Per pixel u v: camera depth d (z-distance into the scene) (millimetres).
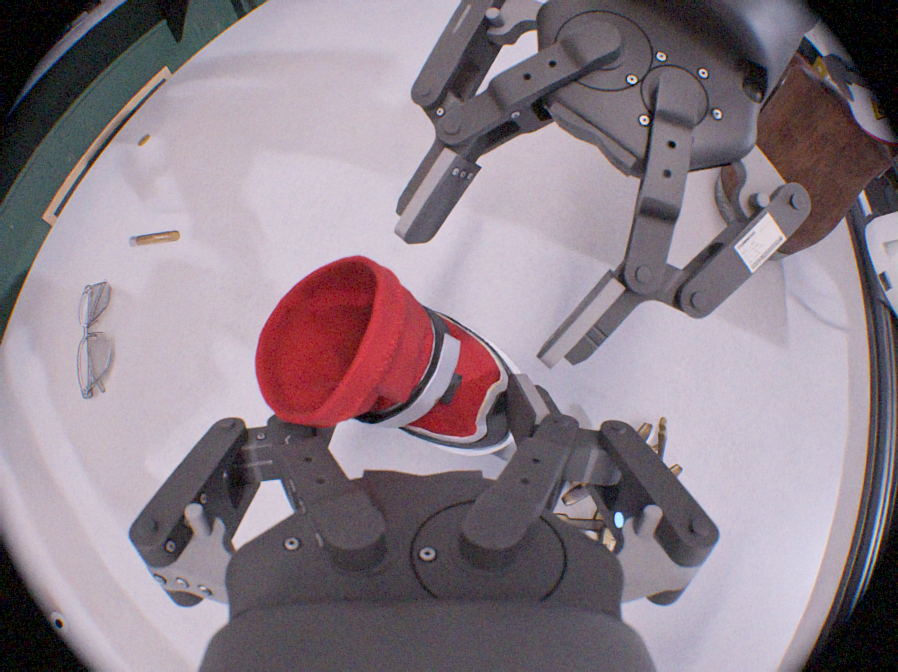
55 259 319
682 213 285
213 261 287
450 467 227
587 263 270
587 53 81
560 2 84
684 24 67
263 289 274
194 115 379
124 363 260
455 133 112
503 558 59
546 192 293
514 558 62
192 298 276
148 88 625
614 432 107
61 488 216
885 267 203
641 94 84
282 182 312
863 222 245
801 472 201
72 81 395
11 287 447
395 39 399
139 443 235
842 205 158
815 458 203
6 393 254
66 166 504
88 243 318
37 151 395
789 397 224
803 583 164
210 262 287
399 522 74
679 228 279
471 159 125
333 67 381
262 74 395
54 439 234
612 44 77
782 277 261
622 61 83
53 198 505
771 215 76
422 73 110
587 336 117
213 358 257
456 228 284
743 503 201
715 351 242
